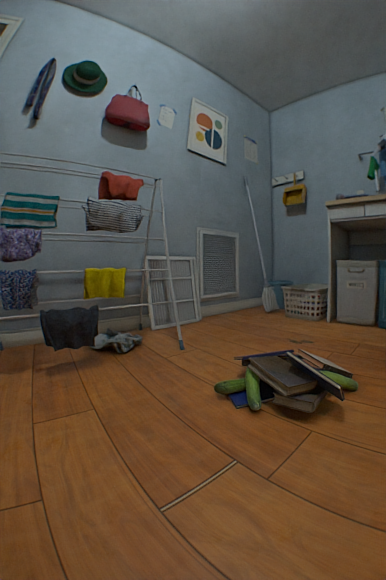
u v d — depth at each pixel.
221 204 1.987
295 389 0.549
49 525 0.148
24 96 0.704
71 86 0.889
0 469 0.198
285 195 2.333
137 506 0.249
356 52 1.374
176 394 0.665
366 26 1.056
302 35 1.286
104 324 1.241
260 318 1.816
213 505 0.277
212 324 1.615
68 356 0.843
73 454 0.328
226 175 2.017
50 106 0.848
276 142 2.490
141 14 0.965
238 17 1.126
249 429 0.507
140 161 1.382
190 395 0.666
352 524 0.215
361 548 0.167
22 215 0.629
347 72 1.664
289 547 0.192
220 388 0.642
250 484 0.330
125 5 0.839
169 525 0.224
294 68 1.716
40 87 0.747
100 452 0.360
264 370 0.615
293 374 0.611
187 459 0.390
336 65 1.595
